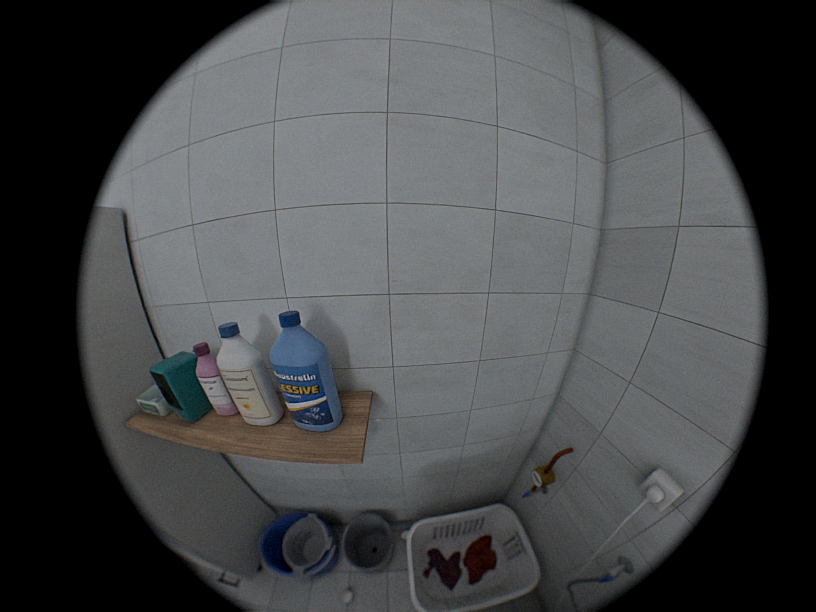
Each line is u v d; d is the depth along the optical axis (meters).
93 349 0.171
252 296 0.365
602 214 0.403
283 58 0.208
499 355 0.500
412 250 0.383
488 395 0.545
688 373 0.221
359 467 0.597
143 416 0.252
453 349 0.473
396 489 0.680
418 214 0.361
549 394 0.592
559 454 0.493
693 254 0.209
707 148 0.136
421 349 0.461
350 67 0.241
